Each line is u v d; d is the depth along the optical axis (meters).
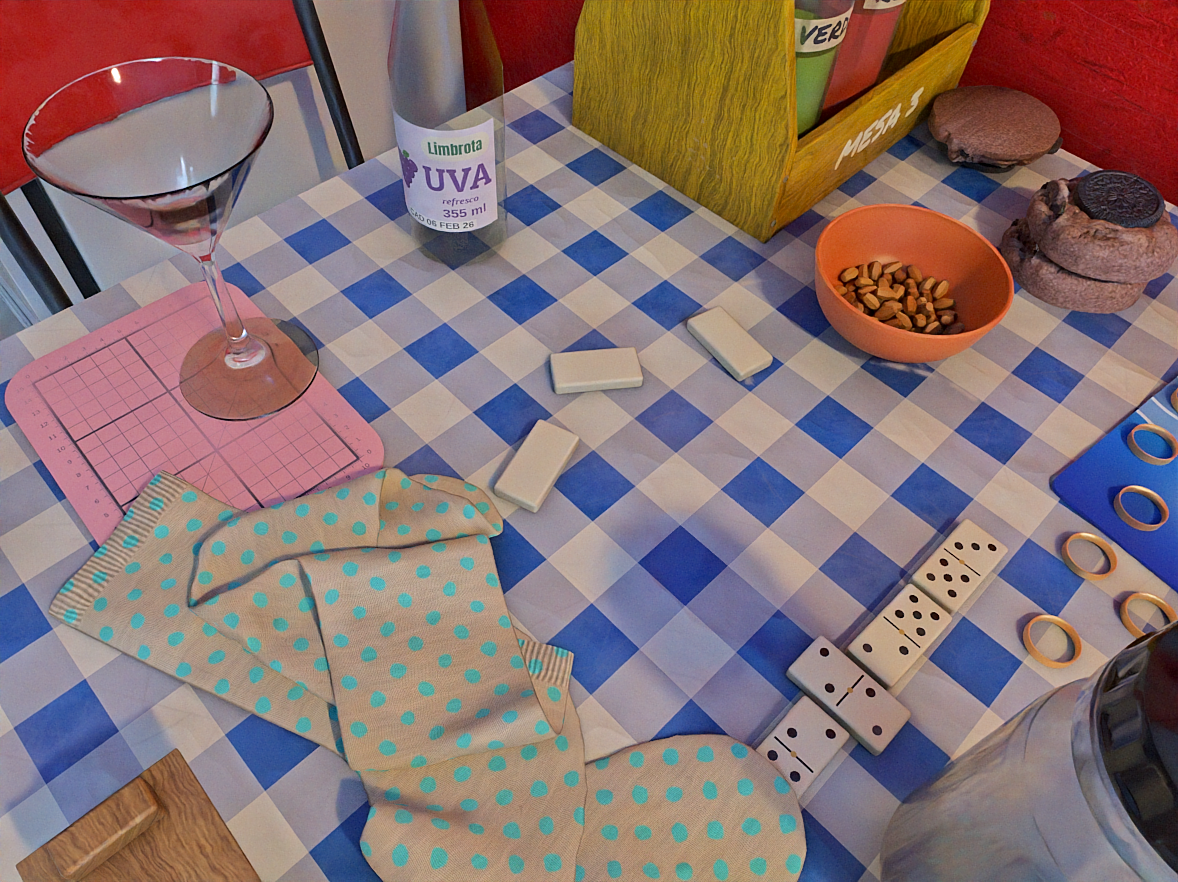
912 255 0.515
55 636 0.373
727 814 0.335
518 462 0.427
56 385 0.452
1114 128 0.602
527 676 0.363
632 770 0.347
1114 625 0.395
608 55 0.545
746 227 0.544
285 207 0.546
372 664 0.358
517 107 0.620
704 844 0.331
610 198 0.563
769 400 0.467
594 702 0.365
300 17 0.777
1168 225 0.487
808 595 0.398
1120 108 0.592
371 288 0.506
